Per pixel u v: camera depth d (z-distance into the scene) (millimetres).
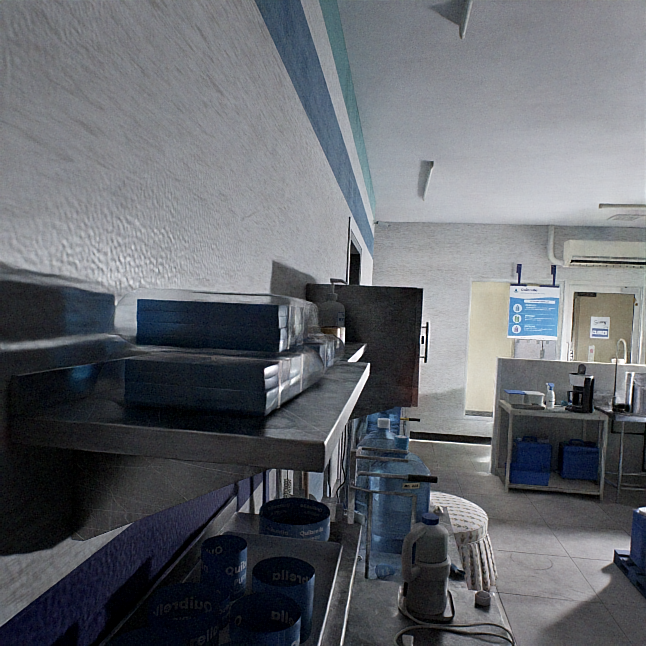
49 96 419
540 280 6649
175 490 454
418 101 2941
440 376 6814
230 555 658
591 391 4873
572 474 5136
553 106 2910
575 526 4167
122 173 538
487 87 2713
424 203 5642
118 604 569
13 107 380
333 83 2031
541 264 6596
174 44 640
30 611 425
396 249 6861
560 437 5374
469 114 3094
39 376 410
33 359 417
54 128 428
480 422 6740
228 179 865
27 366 411
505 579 3271
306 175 1566
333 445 403
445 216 6326
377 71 2597
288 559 643
